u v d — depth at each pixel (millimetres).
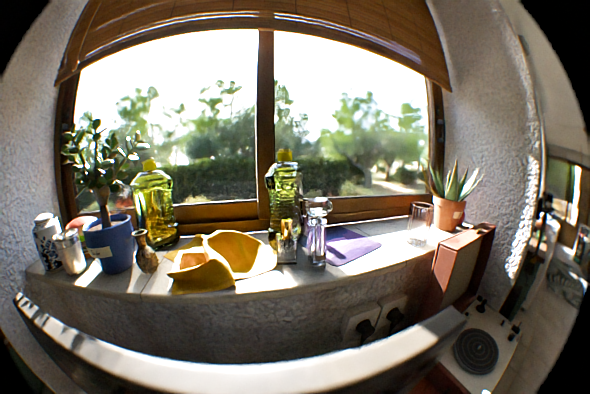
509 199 325
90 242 216
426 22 369
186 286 267
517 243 284
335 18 334
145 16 222
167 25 254
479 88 348
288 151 371
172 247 401
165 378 66
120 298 220
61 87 221
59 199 323
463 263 372
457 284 388
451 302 405
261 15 301
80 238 268
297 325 343
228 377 77
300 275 313
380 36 368
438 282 300
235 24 294
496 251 375
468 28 244
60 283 177
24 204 158
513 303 289
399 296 374
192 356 314
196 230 470
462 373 176
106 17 166
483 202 442
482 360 166
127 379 54
